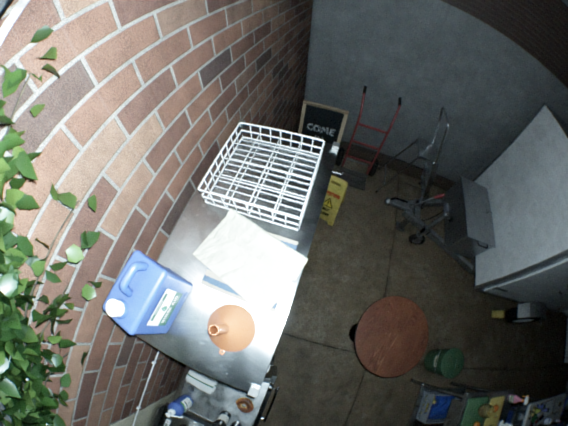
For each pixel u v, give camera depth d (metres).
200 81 0.662
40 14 0.117
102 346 0.508
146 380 0.795
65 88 0.251
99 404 0.463
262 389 1.037
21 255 0.208
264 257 0.686
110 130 0.408
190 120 0.704
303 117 2.337
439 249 2.380
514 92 1.205
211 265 0.672
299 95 2.164
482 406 0.815
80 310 0.420
